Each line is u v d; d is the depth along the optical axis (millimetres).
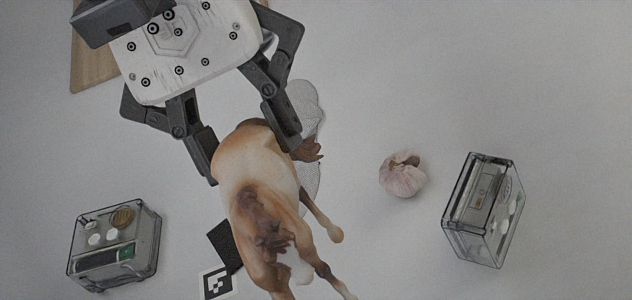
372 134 1088
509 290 903
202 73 592
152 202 1133
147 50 595
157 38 593
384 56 1165
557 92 1039
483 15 1155
